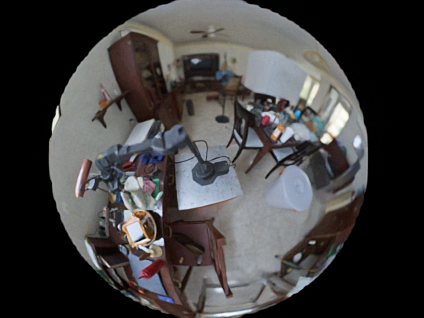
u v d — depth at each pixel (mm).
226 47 1916
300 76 692
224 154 761
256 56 891
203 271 565
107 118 444
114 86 405
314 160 1052
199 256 401
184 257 431
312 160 1111
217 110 2406
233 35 974
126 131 736
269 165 1379
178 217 990
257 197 1104
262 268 490
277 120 843
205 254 454
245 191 1166
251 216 969
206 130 1889
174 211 1032
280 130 580
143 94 662
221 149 792
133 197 364
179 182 630
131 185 421
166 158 597
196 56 2234
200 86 3312
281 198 693
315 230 470
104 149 445
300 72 617
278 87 1046
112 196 394
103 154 175
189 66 2593
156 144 258
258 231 842
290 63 560
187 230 568
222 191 590
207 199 562
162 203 431
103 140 430
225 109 2446
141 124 815
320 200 836
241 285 291
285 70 720
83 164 170
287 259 379
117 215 339
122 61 254
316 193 946
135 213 342
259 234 816
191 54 2126
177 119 1866
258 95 1119
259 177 1270
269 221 894
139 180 443
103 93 275
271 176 1265
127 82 476
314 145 468
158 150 257
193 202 552
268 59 706
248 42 1287
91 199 238
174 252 450
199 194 582
